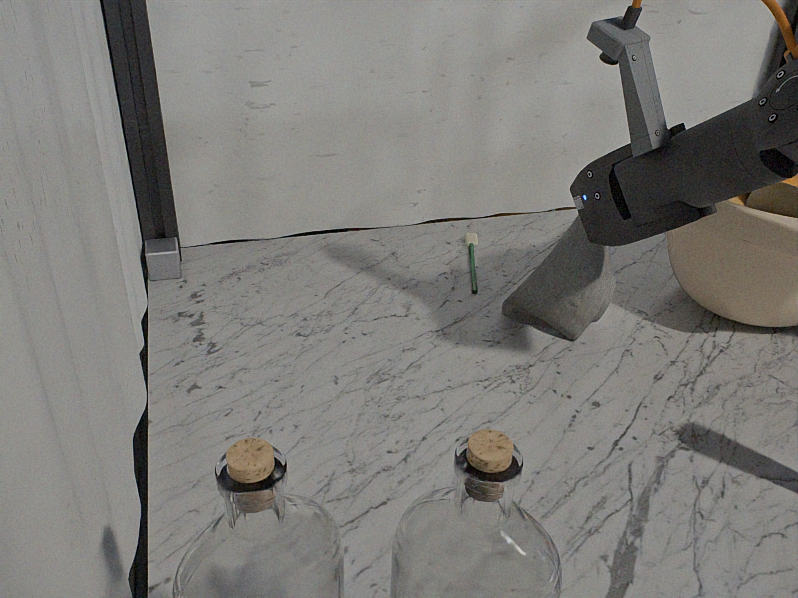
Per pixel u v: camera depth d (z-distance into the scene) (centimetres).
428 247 93.8
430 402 66.8
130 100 77.0
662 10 94.1
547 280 74.8
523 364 72.4
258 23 80.7
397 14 84.6
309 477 58.1
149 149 81.0
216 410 64.8
